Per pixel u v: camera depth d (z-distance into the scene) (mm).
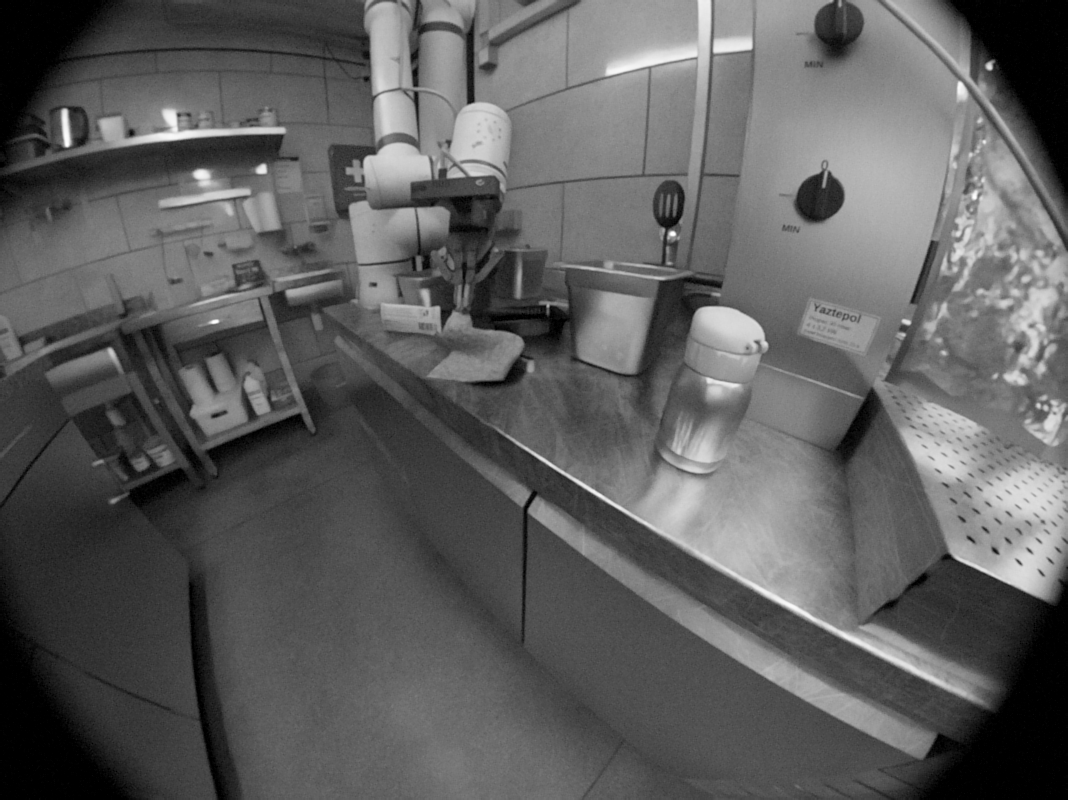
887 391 245
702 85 315
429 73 546
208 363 1215
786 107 178
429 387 389
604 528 232
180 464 1019
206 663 527
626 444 279
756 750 188
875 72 114
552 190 906
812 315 233
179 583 594
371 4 383
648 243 761
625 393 369
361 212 669
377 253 725
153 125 725
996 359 111
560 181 874
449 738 508
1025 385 91
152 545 556
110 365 735
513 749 493
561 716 560
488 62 807
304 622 718
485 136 381
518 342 429
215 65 798
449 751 481
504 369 392
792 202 211
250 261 1280
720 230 619
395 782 405
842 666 108
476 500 447
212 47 740
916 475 118
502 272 830
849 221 182
